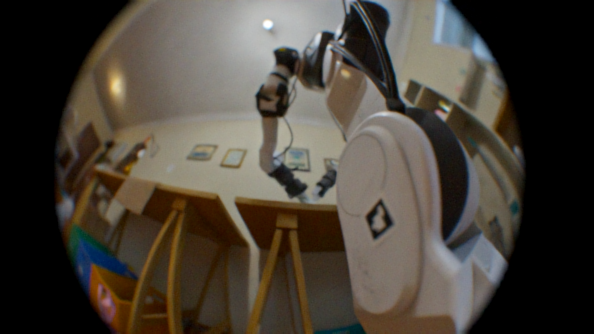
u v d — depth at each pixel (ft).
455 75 1.313
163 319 0.580
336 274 2.570
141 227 2.450
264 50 4.588
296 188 2.013
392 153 0.209
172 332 0.337
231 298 2.000
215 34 3.610
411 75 3.542
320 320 1.811
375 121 0.296
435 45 1.457
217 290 2.055
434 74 2.263
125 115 5.633
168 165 4.313
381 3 1.746
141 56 2.840
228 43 4.122
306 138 6.250
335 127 7.327
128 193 0.982
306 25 3.592
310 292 2.280
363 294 0.181
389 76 0.223
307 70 1.448
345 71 0.629
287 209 1.265
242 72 5.381
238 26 3.503
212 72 5.177
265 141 1.770
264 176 4.423
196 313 1.339
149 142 5.368
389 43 3.398
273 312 1.918
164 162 4.402
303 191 1.986
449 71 1.494
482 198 1.036
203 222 1.622
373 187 0.250
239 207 1.298
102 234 1.254
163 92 5.390
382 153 0.233
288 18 3.349
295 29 3.780
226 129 6.327
